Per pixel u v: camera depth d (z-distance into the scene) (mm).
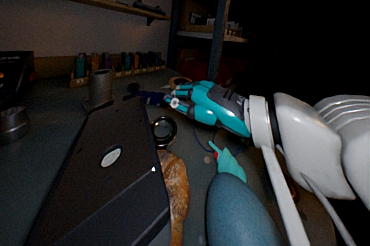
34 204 113
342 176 57
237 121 94
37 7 329
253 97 101
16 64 252
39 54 346
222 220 85
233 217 84
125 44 509
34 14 328
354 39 2863
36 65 327
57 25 360
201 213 117
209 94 114
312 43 3123
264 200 132
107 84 241
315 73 3302
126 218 72
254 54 962
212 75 420
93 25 419
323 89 2941
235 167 139
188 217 113
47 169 138
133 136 123
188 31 593
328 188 60
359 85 2822
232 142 195
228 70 693
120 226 69
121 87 328
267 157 76
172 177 120
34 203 113
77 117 212
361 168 52
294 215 55
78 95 275
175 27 641
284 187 63
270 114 88
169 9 648
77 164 101
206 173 148
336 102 82
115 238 65
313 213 128
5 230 98
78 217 73
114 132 130
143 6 432
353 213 739
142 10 423
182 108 119
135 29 529
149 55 545
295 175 69
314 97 2375
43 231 69
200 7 695
